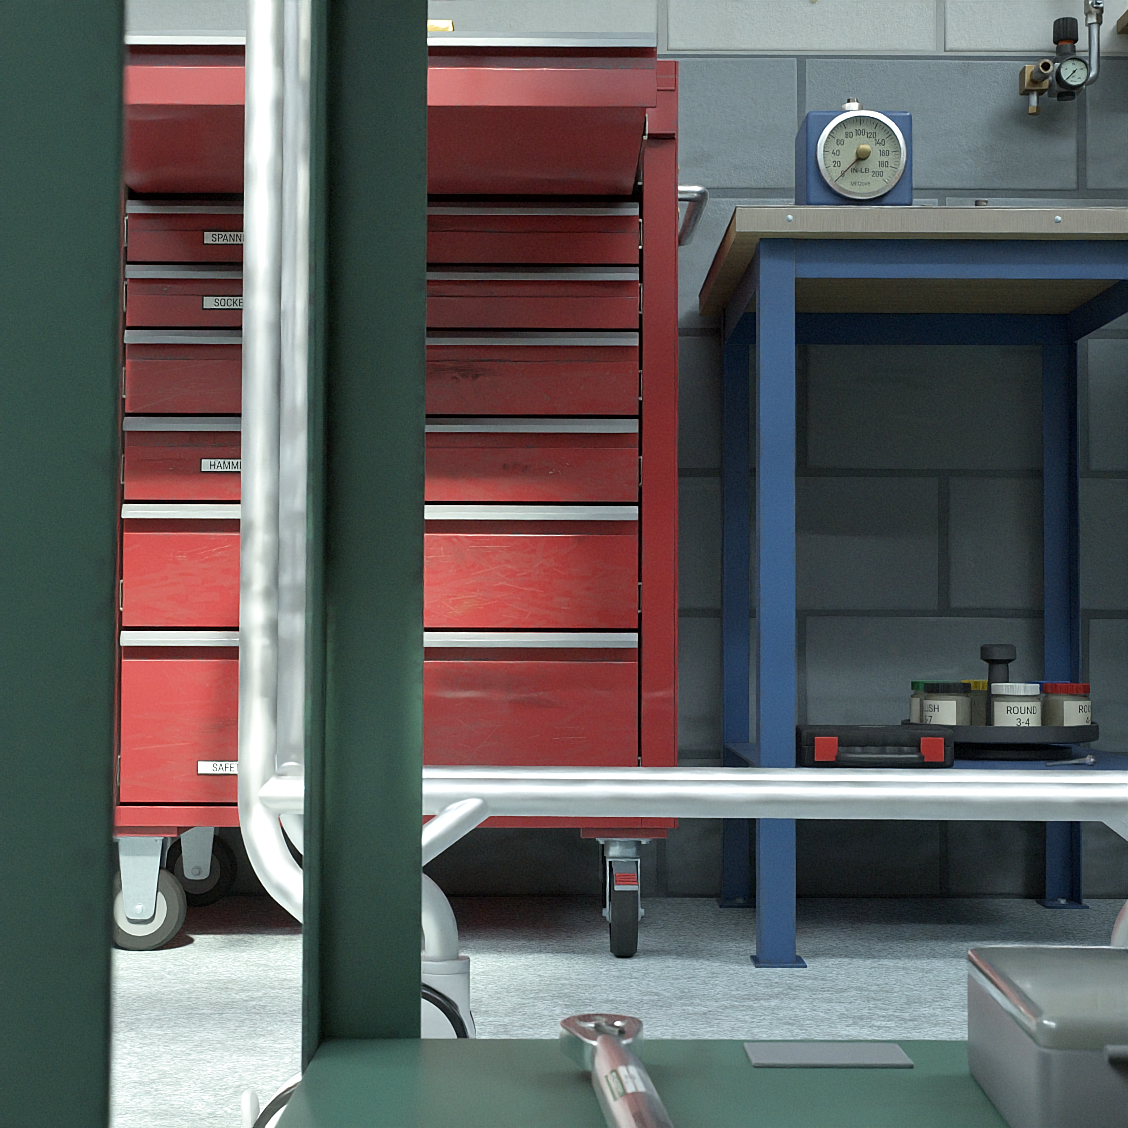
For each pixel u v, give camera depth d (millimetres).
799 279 2320
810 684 2585
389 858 691
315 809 666
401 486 696
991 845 2578
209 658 2093
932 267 2078
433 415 2150
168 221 2113
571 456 2102
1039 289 2381
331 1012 688
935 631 2588
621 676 2093
